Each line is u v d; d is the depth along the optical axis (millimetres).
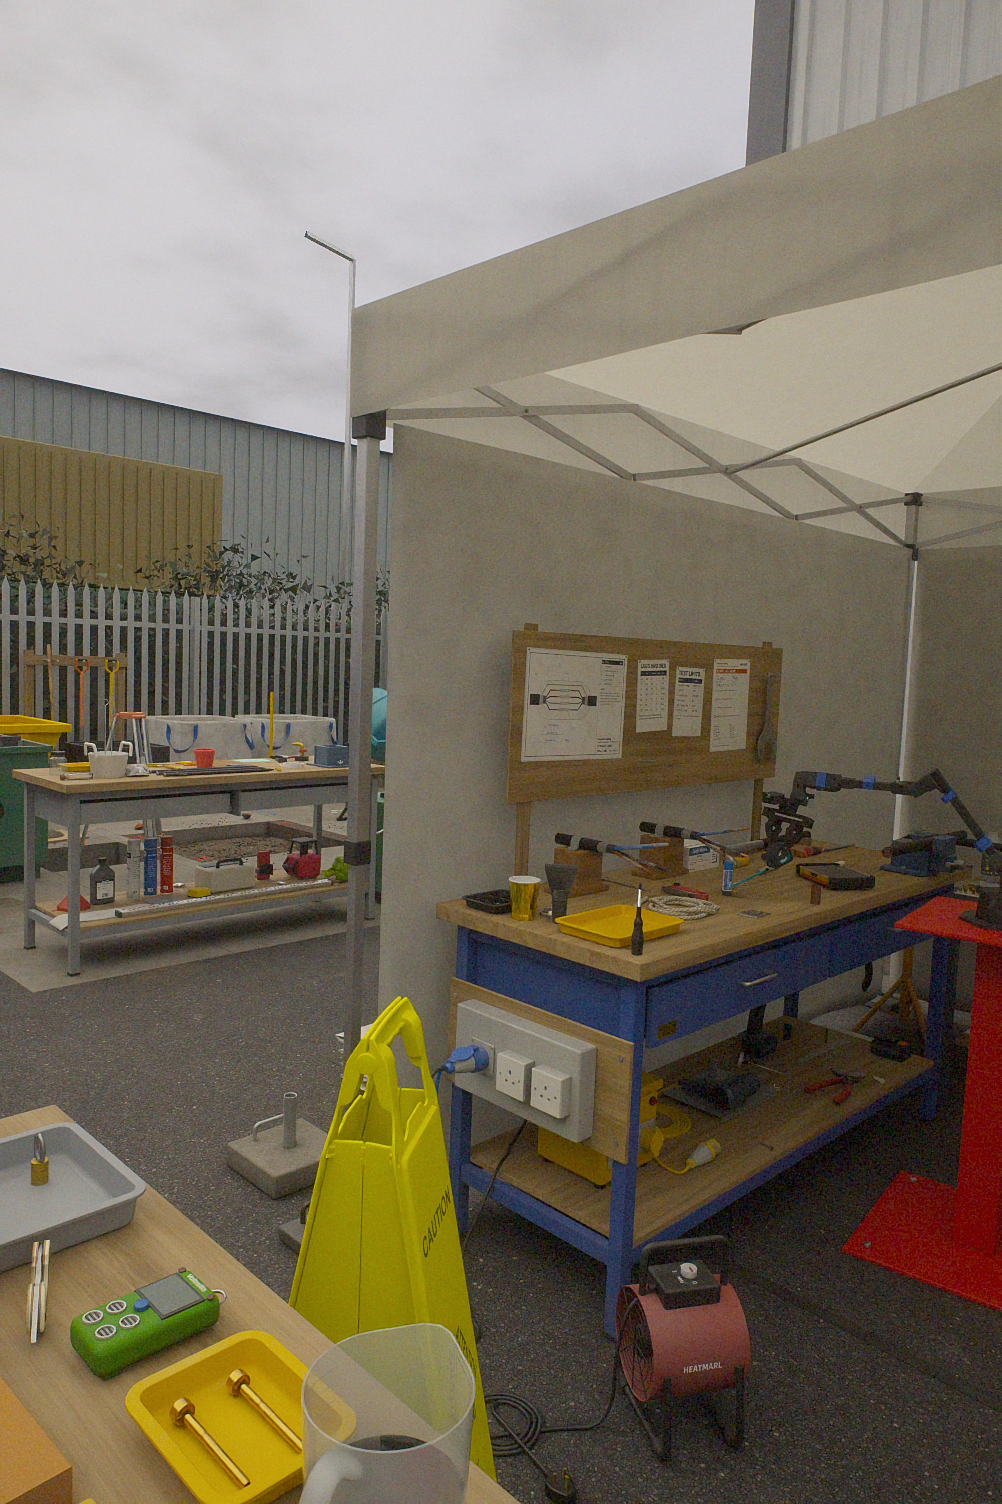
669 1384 1905
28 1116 1332
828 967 2804
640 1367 1980
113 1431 804
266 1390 850
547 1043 2277
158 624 10807
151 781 4743
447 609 2605
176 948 5093
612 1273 2259
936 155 1431
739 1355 1956
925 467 4261
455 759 2672
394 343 2288
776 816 2830
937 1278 2528
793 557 3766
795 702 3874
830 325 2890
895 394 3442
